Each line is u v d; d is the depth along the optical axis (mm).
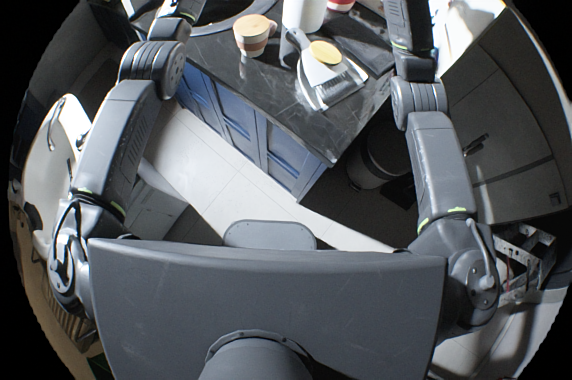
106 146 221
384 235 1513
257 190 1488
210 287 140
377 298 147
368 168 1233
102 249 135
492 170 961
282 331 139
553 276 915
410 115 340
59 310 740
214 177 1477
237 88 620
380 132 1161
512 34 364
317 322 142
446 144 288
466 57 639
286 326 140
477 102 764
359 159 1308
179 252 149
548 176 612
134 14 622
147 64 268
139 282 135
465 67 682
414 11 251
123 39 1168
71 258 155
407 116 356
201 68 638
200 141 1504
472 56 612
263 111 625
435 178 273
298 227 1226
